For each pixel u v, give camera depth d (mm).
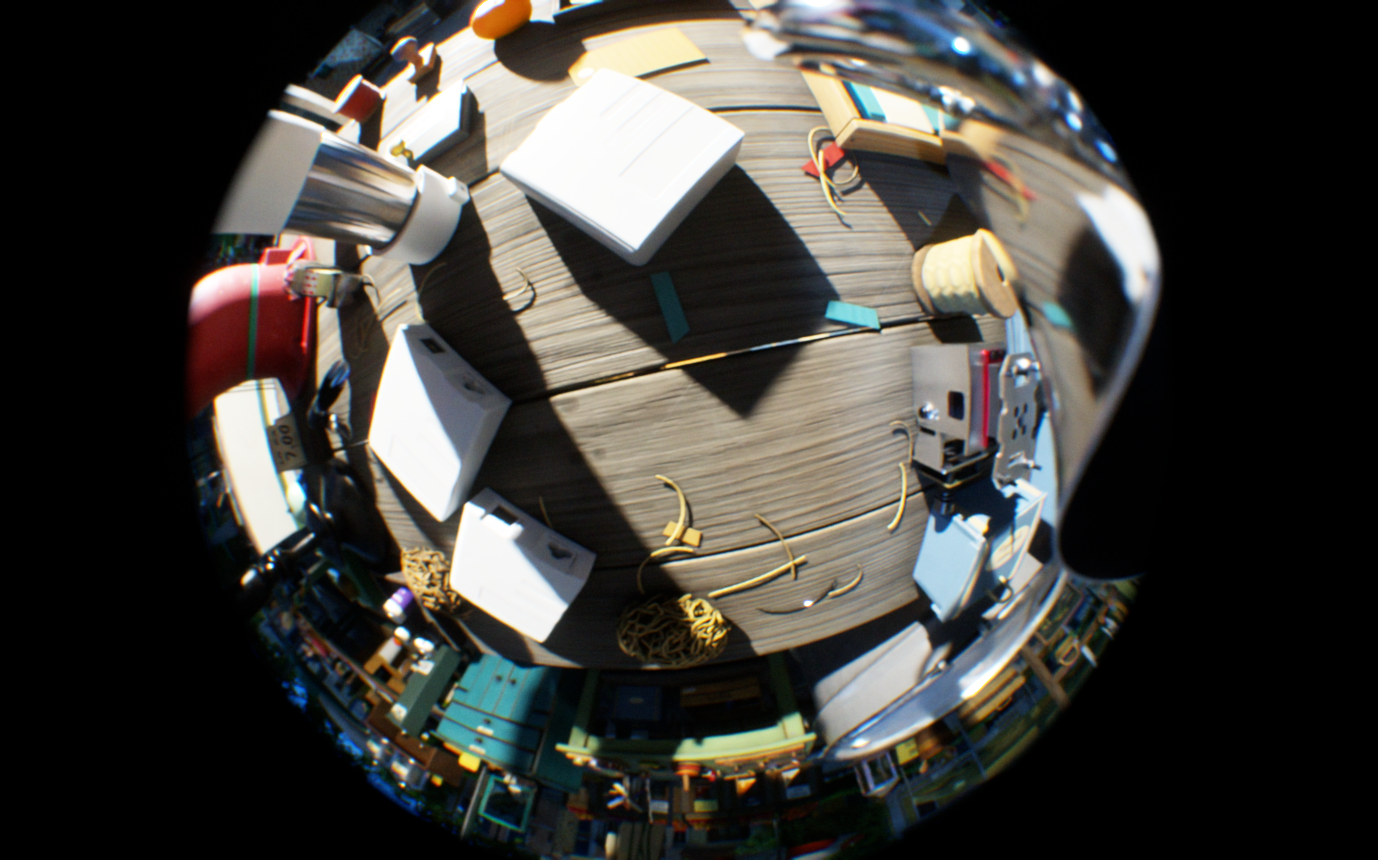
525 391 174
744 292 163
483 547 160
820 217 154
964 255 109
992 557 129
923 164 141
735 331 167
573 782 526
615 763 551
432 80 116
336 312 161
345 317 162
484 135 140
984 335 164
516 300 164
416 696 533
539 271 161
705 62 131
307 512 126
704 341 168
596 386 175
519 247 158
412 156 122
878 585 204
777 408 175
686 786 454
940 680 212
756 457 180
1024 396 95
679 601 187
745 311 165
